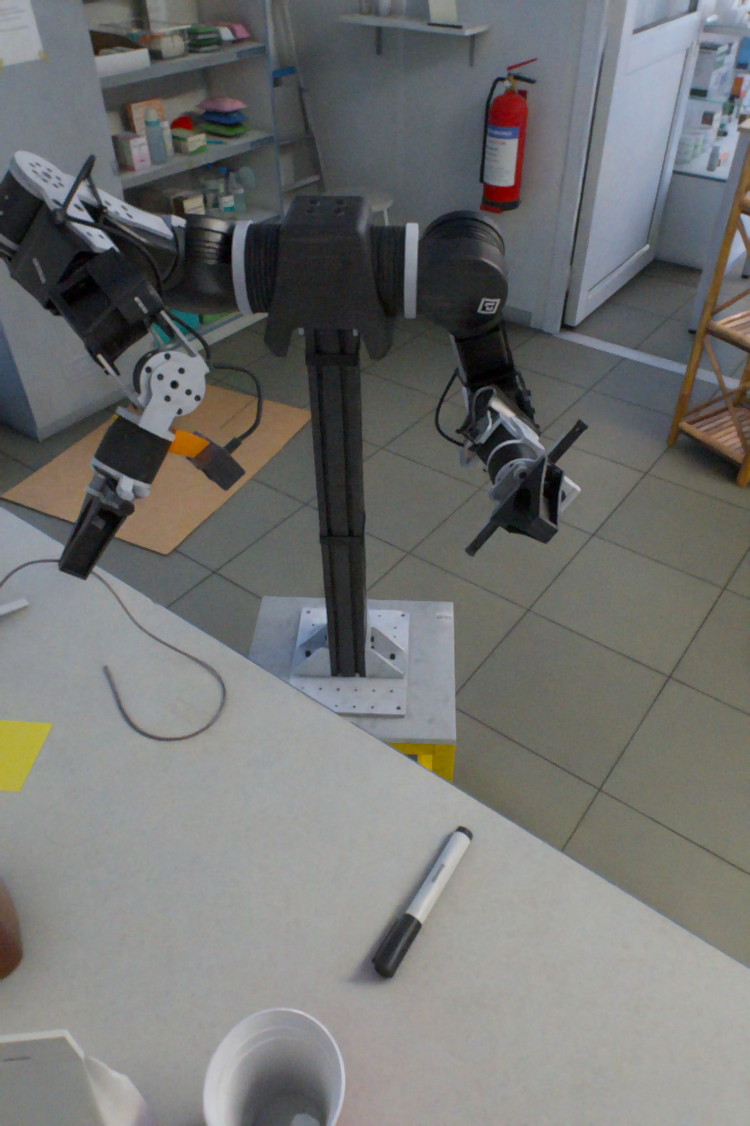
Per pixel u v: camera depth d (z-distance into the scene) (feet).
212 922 2.056
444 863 2.121
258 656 4.615
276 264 2.851
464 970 1.966
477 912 2.075
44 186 2.320
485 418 3.021
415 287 2.886
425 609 4.903
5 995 1.925
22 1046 1.171
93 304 2.299
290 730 2.510
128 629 2.841
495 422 2.900
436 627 4.788
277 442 9.105
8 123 7.423
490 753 5.954
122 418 2.294
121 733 2.502
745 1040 1.849
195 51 9.208
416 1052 1.831
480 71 9.868
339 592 4.022
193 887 2.126
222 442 9.108
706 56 11.549
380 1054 1.828
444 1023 1.877
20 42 7.227
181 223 2.857
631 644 6.779
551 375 10.322
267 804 2.313
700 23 10.858
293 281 2.881
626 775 5.809
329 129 11.638
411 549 7.718
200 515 8.090
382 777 2.381
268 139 10.248
